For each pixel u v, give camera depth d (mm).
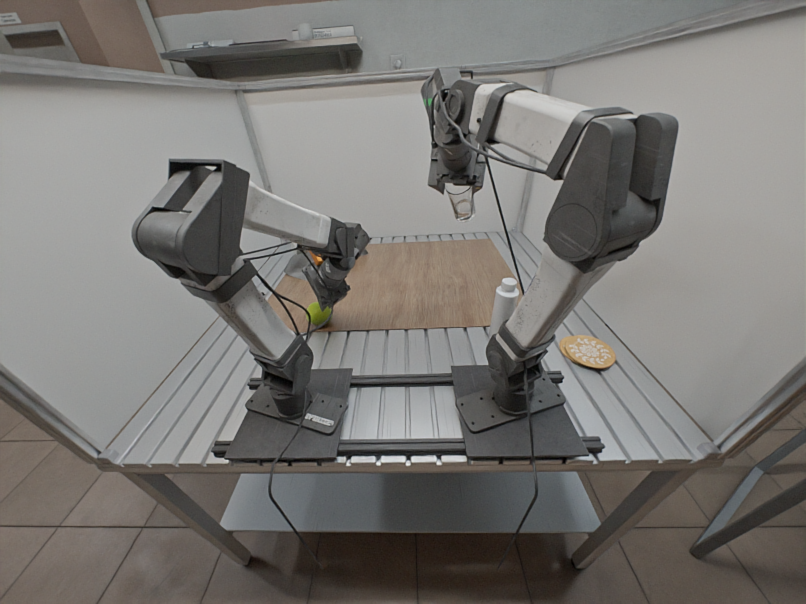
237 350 746
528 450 468
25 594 894
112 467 524
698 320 507
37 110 458
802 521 932
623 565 873
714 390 484
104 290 551
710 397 491
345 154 1130
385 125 1071
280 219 407
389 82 997
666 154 258
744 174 429
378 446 494
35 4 2897
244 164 1050
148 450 533
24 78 443
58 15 2942
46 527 1043
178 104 750
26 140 444
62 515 1073
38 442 1329
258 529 816
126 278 595
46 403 441
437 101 446
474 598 834
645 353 625
